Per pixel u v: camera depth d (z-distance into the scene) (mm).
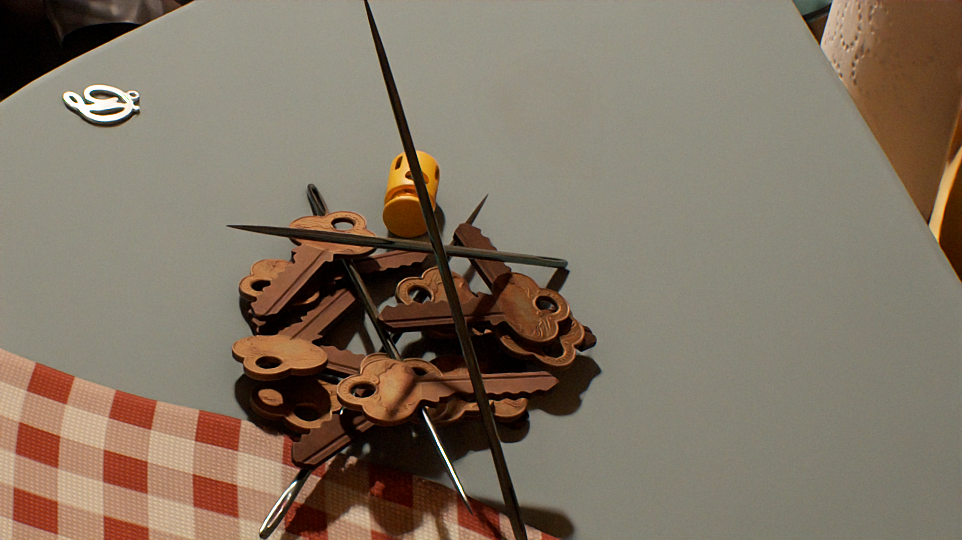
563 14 768
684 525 600
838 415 637
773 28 777
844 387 646
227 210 675
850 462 623
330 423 597
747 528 601
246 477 595
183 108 708
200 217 671
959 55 801
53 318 633
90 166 683
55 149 688
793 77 757
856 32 839
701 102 740
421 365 620
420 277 662
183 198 677
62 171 680
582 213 691
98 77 716
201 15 746
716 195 705
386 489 596
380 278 660
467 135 713
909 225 705
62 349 625
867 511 610
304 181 688
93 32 820
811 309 670
